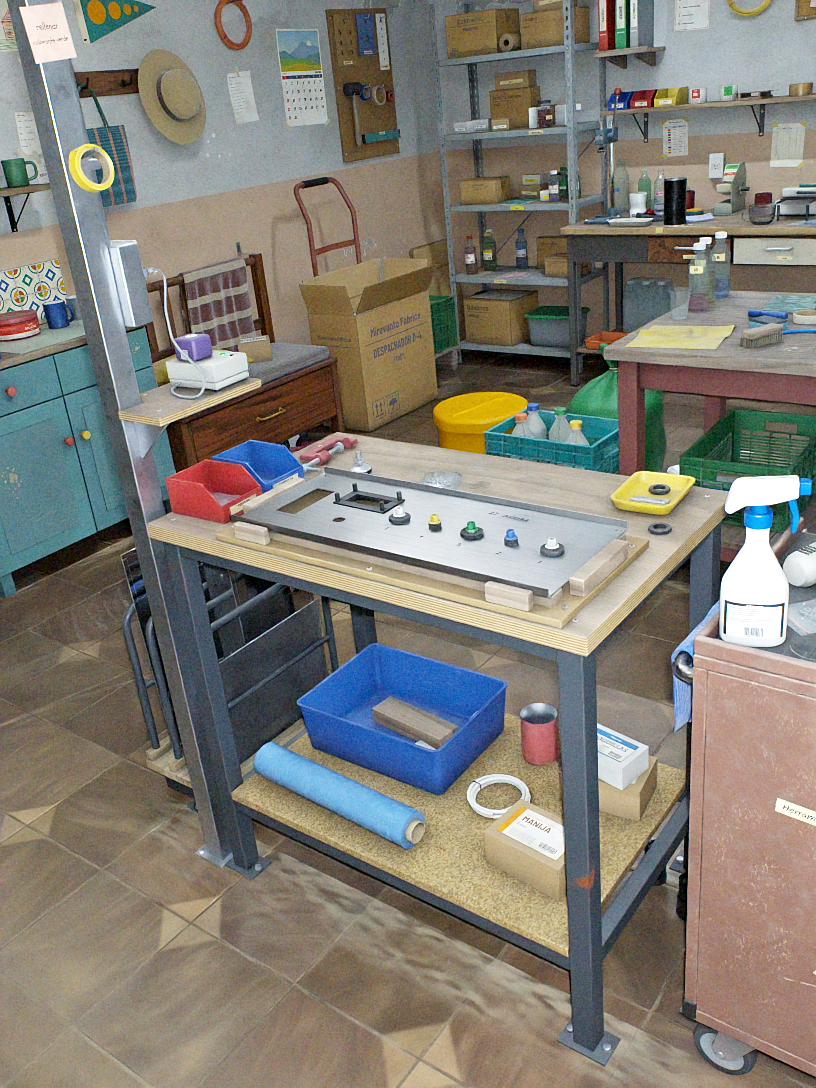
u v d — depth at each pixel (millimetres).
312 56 4770
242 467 1824
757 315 2973
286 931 1960
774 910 1357
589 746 1399
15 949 1986
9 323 3527
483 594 1398
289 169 4785
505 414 3531
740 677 1243
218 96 4366
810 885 1304
